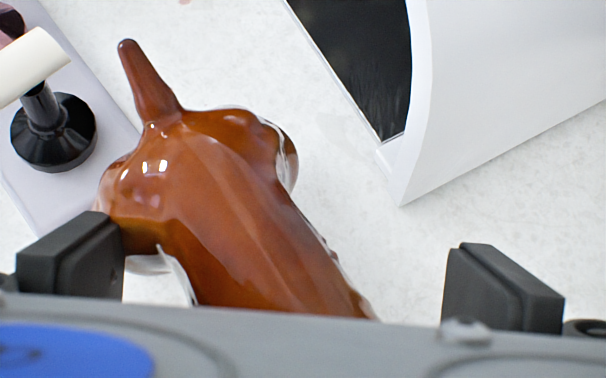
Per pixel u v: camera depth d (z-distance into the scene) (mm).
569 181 201
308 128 205
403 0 221
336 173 200
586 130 208
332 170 200
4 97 160
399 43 215
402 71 211
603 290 189
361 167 201
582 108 204
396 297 186
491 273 117
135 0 221
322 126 206
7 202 193
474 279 120
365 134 205
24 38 166
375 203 197
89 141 188
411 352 53
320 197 197
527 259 192
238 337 53
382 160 194
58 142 185
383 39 215
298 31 219
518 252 192
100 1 220
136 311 61
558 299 100
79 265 104
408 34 216
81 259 105
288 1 219
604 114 211
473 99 158
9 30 199
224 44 216
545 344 63
